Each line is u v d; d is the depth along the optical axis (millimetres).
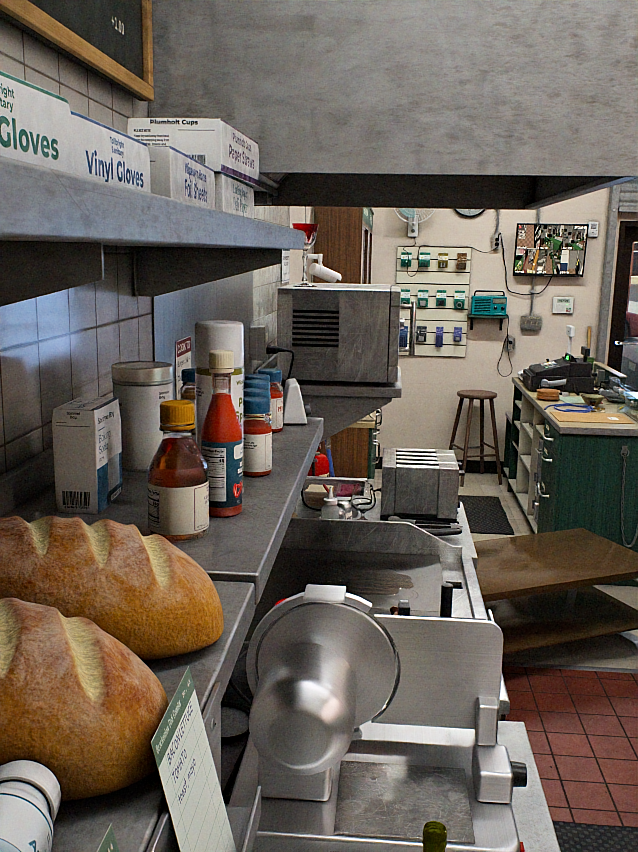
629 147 1463
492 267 7071
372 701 1498
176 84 1503
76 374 1213
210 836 516
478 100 1468
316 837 1318
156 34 1489
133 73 1364
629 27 1427
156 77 1503
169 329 1700
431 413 7351
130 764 463
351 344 2759
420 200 2621
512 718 3502
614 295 7031
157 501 871
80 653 480
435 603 2322
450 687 1487
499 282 7090
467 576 2511
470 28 1447
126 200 496
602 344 7038
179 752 492
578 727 3447
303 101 1491
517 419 6722
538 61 1448
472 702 1489
